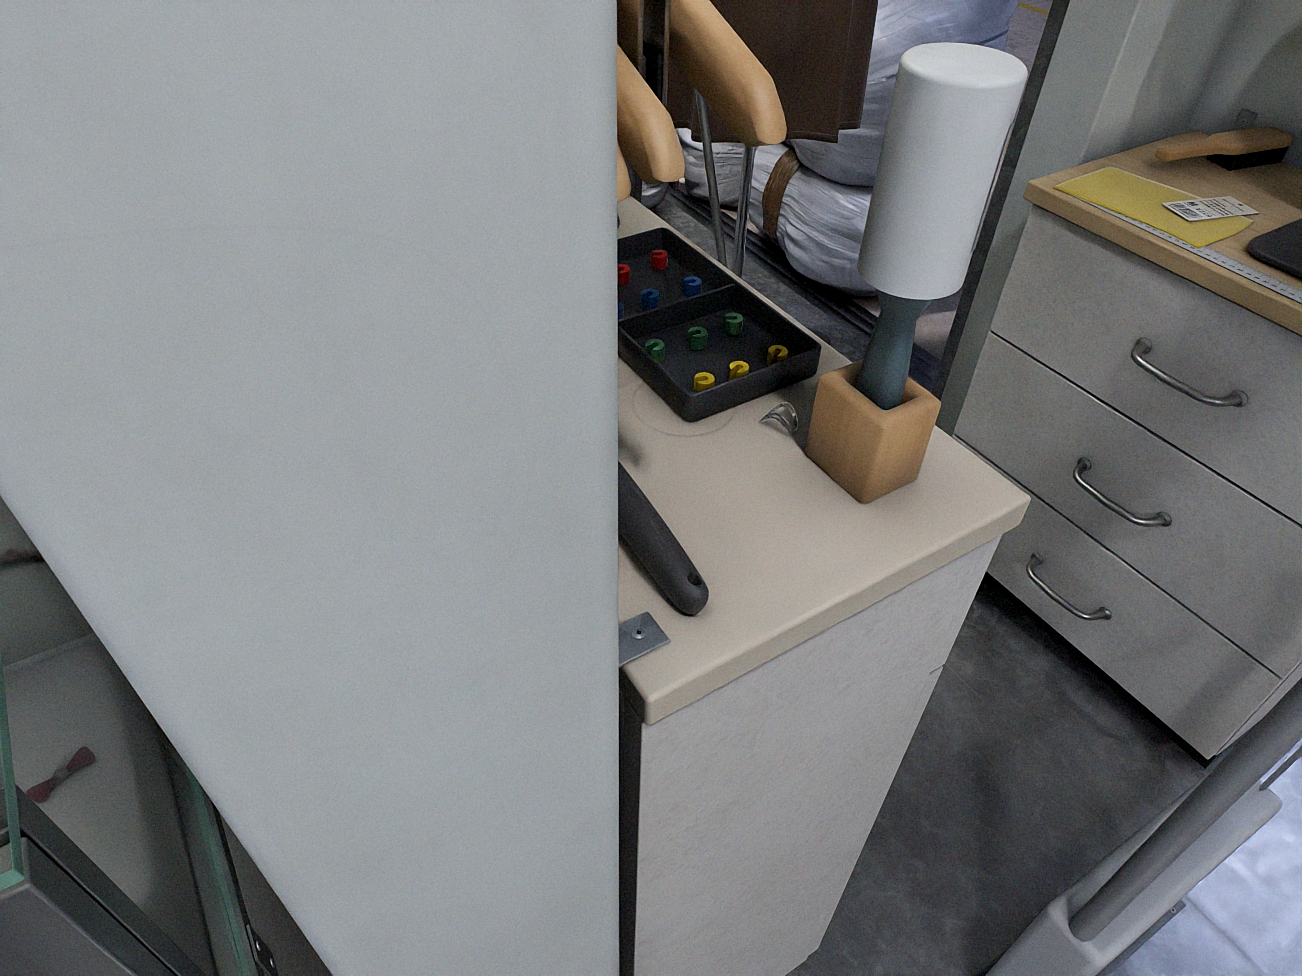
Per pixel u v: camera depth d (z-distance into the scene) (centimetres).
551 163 19.2
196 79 14.7
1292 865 121.7
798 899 82.9
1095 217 108.4
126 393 17.2
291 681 24.7
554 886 43.9
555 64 17.9
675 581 43.8
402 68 16.3
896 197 39.4
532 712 32.7
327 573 23.0
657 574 44.5
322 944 35.1
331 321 18.7
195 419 18.3
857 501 50.8
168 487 19.0
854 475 50.1
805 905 86.1
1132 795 128.8
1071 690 141.9
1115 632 130.0
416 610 25.7
